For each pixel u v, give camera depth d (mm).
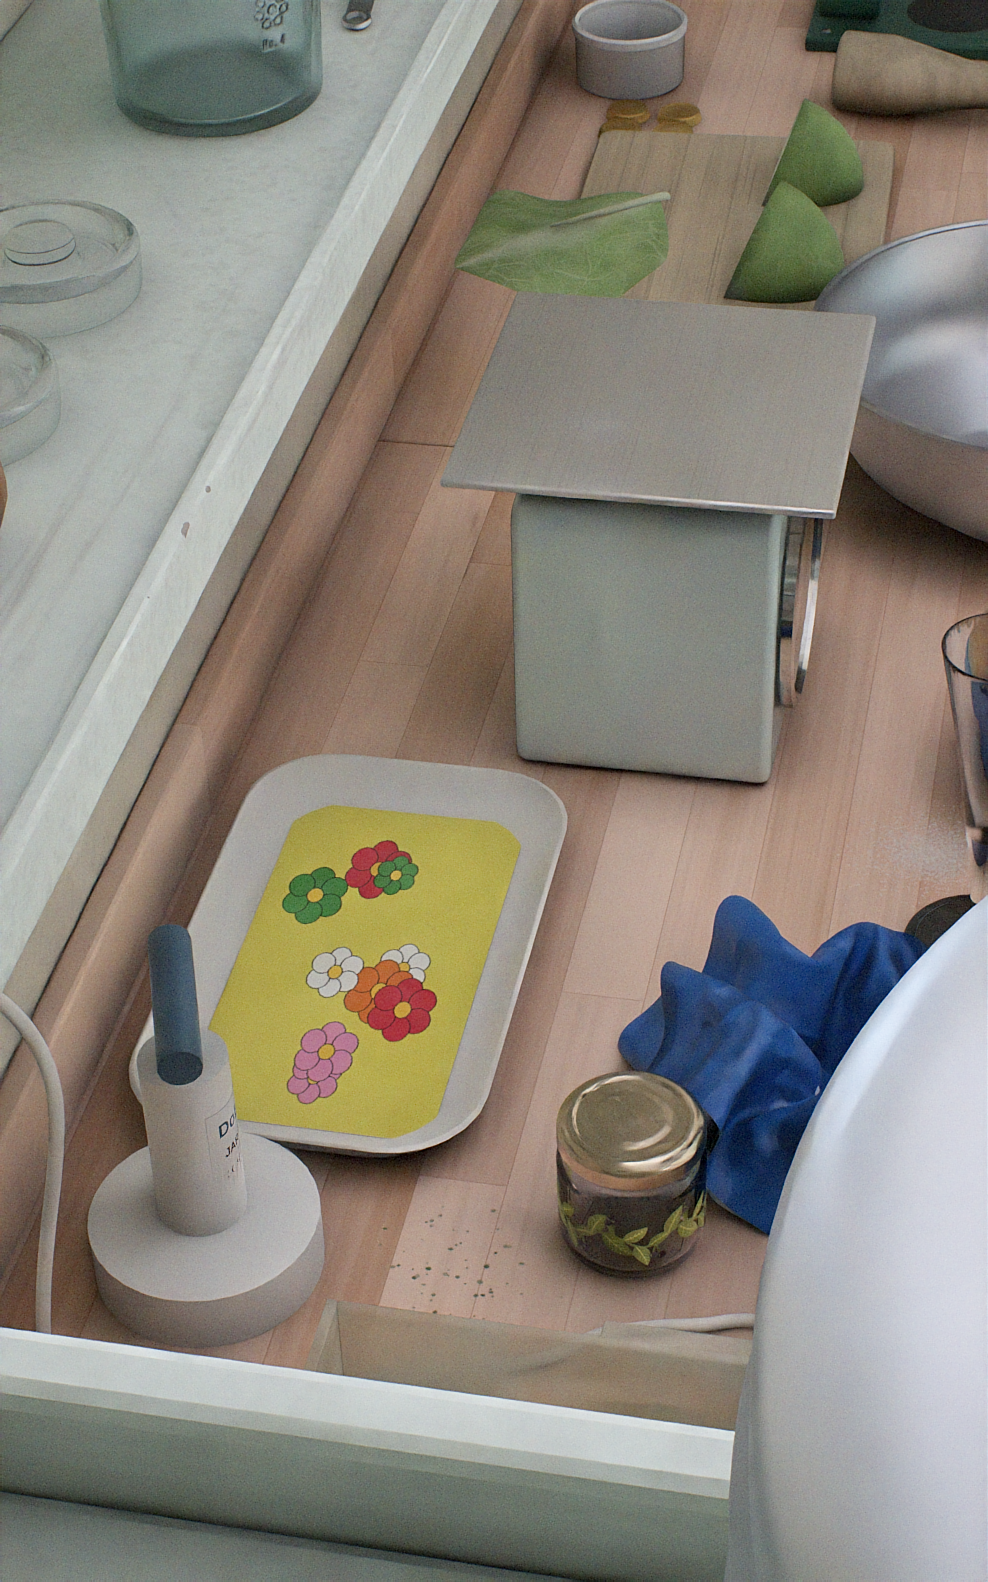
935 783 1542
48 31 1181
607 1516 233
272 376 939
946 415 1815
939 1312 89
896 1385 86
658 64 2207
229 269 1013
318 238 1029
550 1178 1324
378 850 1510
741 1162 1293
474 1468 233
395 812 1535
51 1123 1084
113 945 1397
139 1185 1283
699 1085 1275
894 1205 92
